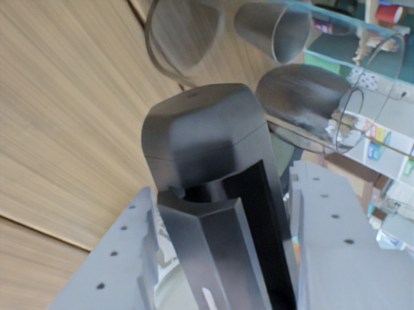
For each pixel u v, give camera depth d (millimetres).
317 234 75
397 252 55
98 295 66
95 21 203
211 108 78
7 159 204
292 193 96
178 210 75
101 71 222
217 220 71
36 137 211
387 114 2573
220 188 119
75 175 247
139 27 227
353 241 72
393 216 4217
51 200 242
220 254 75
